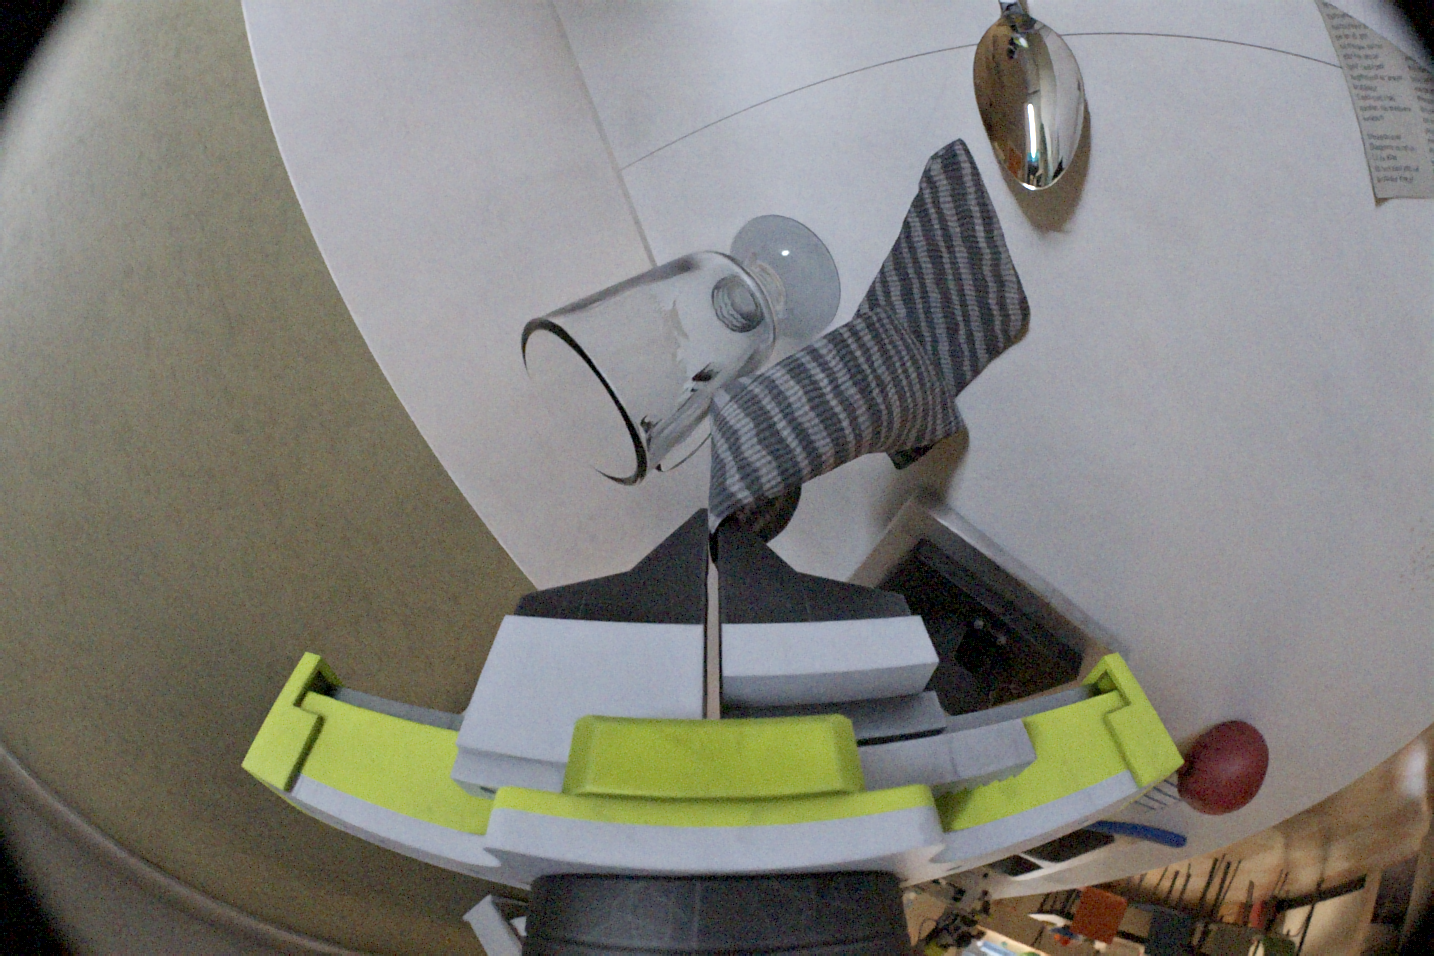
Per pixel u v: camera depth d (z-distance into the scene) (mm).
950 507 254
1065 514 198
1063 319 146
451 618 257
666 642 74
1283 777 121
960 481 237
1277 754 126
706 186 220
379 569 218
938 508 250
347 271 160
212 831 111
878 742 69
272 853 146
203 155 84
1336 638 83
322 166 130
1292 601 106
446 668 258
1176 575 161
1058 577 222
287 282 148
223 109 80
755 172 197
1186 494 140
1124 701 67
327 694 67
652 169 234
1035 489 204
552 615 80
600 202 250
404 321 189
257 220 124
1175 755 51
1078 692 75
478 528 263
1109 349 138
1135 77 69
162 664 108
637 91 198
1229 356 99
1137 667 207
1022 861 727
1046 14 73
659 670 69
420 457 228
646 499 333
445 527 247
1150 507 158
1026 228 135
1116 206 104
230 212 110
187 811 99
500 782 50
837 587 91
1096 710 66
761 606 85
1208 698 168
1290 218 54
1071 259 129
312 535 185
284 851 154
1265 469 103
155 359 98
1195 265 94
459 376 219
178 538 121
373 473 208
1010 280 145
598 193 247
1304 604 100
